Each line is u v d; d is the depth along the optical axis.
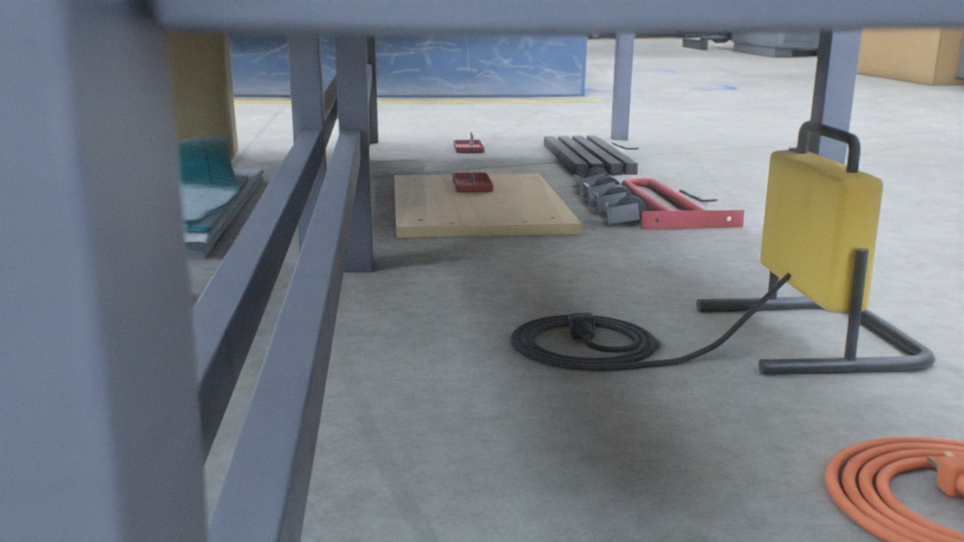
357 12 0.102
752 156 2.282
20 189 0.085
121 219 0.096
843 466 0.797
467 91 3.556
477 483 0.761
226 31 0.103
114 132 0.095
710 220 1.589
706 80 4.221
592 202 1.691
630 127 2.779
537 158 2.261
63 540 0.094
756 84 4.023
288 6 0.101
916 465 0.791
